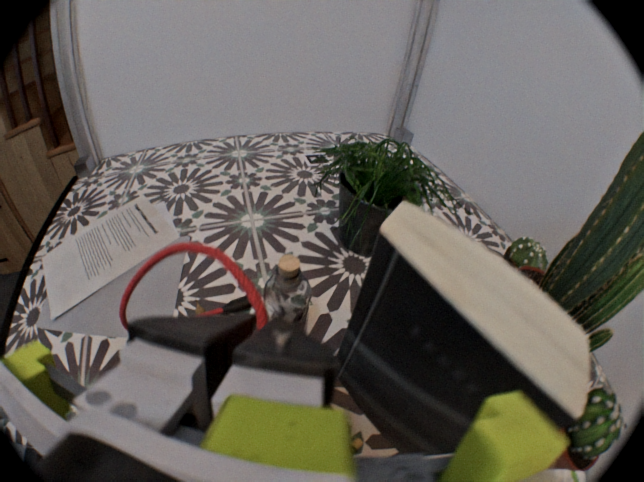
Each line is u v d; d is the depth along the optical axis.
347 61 0.497
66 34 0.203
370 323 0.130
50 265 0.239
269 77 0.478
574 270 0.116
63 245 0.267
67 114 0.313
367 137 0.632
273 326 0.092
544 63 0.242
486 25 0.310
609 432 0.070
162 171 0.423
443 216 0.421
